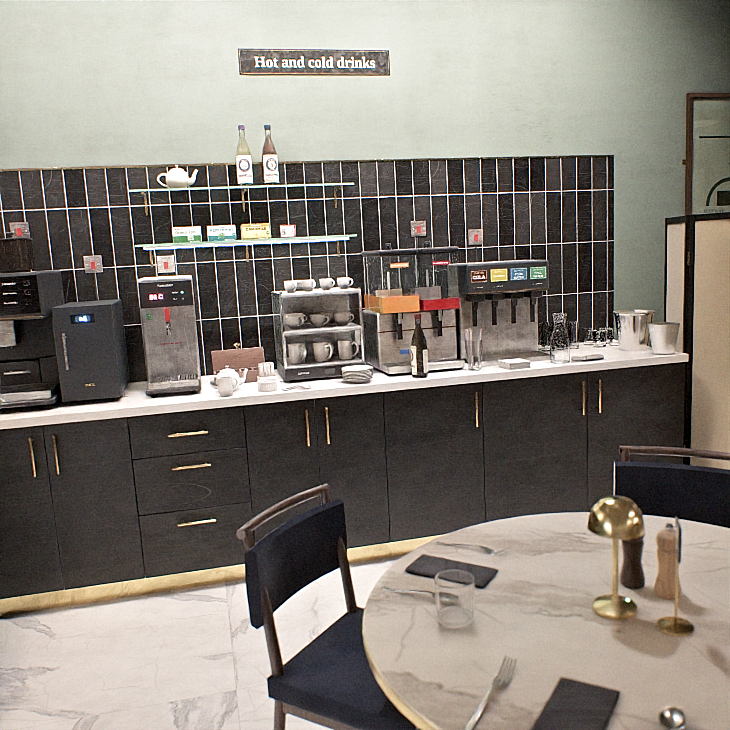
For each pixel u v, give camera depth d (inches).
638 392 144.97
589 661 50.76
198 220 144.87
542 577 64.05
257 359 142.78
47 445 119.25
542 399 140.00
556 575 64.29
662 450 88.40
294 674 69.95
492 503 140.74
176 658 107.74
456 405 135.83
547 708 45.38
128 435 122.18
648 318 150.95
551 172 161.51
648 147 166.62
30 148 135.80
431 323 142.39
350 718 64.41
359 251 153.70
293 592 75.30
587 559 67.18
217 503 127.61
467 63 153.51
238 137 144.57
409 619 57.99
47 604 125.39
